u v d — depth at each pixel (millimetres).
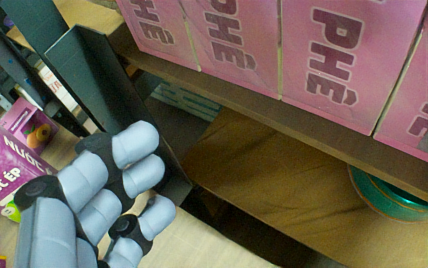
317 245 402
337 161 459
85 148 85
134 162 95
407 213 362
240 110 212
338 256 389
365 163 174
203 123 751
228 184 470
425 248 368
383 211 394
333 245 398
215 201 1022
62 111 680
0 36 481
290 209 434
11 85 1335
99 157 84
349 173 443
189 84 226
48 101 635
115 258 92
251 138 504
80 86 275
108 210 92
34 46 239
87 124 1853
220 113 538
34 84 587
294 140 489
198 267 407
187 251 421
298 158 473
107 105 316
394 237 386
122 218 107
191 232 434
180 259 416
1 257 441
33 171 392
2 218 491
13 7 207
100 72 289
